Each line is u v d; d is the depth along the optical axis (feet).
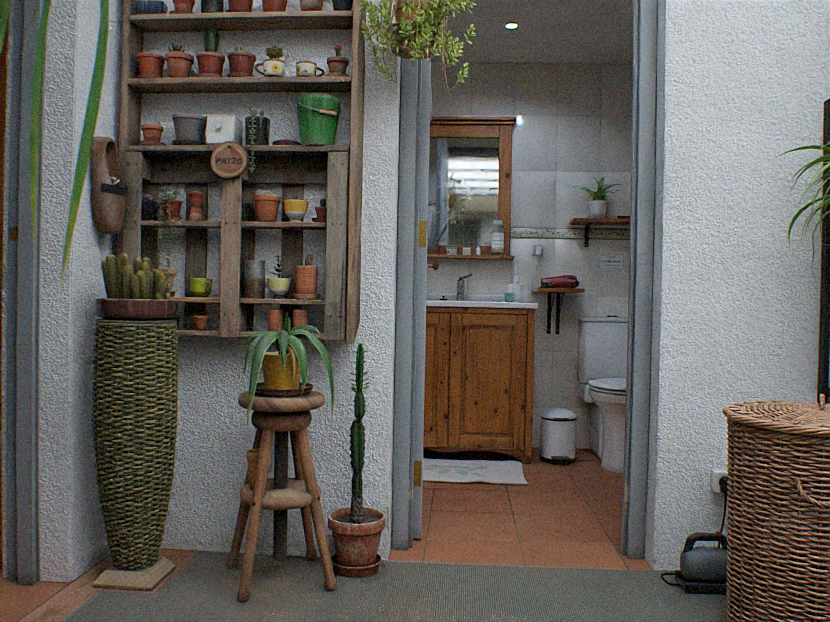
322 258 7.486
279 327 6.851
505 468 11.621
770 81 7.161
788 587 5.160
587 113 13.289
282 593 6.538
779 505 5.191
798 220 7.163
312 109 7.006
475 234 13.417
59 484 6.639
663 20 7.326
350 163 7.008
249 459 6.678
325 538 6.643
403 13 6.892
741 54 7.174
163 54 7.567
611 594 6.646
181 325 7.594
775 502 5.208
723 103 7.191
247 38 7.506
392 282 7.449
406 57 7.277
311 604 6.316
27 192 6.485
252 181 7.406
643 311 7.594
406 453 7.782
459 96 13.440
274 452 6.821
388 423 7.466
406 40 6.656
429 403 12.089
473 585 6.822
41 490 6.654
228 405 7.577
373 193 7.441
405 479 7.787
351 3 7.230
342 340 7.485
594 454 12.912
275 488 6.789
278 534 6.799
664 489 7.290
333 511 7.273
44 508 6.651
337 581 6.853
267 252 7.522
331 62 7.175
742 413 5.547
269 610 6.169
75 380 6.707
